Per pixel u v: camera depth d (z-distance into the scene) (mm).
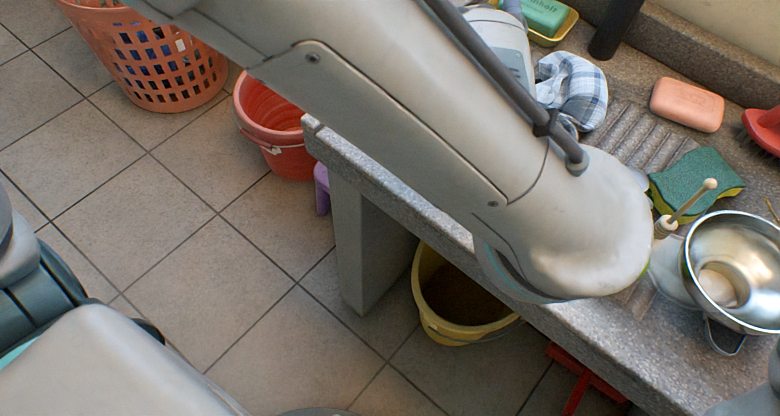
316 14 143
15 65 1583
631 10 665
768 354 538
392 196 609
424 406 1154
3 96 1520
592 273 244
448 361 1207
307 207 1393
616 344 521
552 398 1179
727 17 676
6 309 261
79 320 218
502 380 1193
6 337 261
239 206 1382
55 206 1349
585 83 646
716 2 673
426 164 197
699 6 690
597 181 243
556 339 569
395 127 178
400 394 1164
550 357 1226
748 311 531
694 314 555
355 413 1093
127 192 1383
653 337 539
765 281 545
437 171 199
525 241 237
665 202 598
